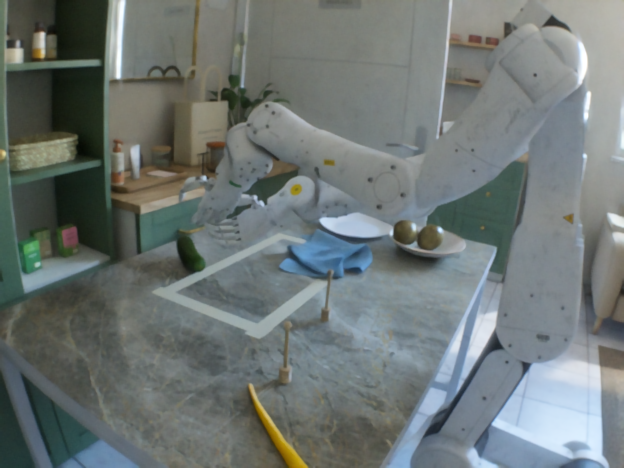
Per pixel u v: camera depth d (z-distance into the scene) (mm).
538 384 1963
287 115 814
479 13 3013
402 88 1829
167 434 594
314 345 853
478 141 568
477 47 2998
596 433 1602
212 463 555
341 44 1901
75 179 1327
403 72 1808
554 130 690
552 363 2131
